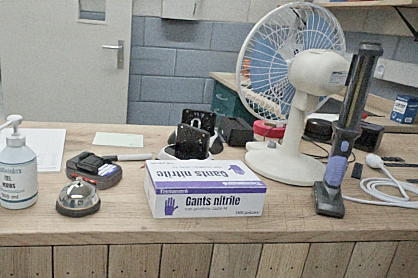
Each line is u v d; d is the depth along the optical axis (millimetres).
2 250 571
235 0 2412
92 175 714
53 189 701
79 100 2370
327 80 722
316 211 687
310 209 703
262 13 2464
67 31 2222
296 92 823
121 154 899
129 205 662
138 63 2479
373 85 1723
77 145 938
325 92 739
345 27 1941
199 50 2504
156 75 2529
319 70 723
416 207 734
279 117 1573
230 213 650
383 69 1614
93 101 2366
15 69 2327
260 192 645
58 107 2397
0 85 5426
